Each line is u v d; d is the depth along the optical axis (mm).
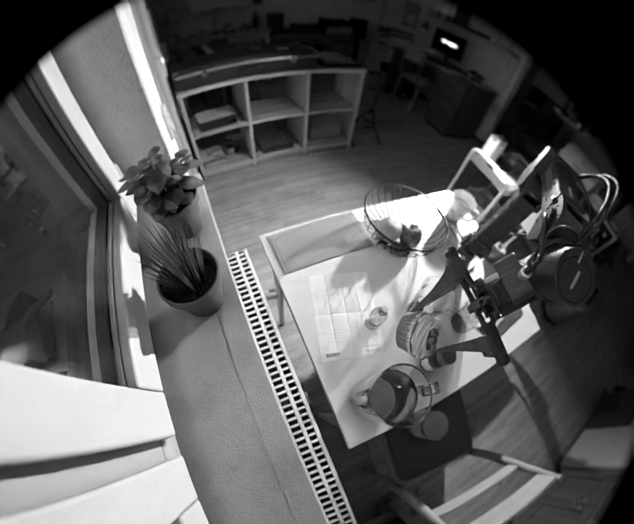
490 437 1179
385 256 679
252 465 332
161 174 306
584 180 862
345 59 1204
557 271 160
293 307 627
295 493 319
